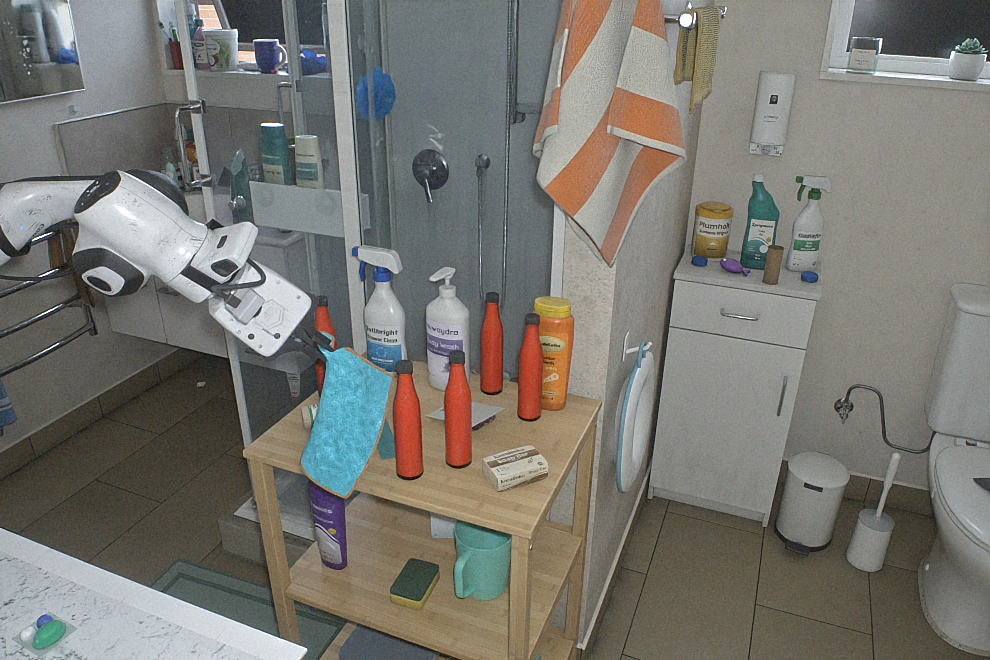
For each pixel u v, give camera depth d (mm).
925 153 1920
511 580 1129
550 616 1368
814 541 2148
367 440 1072
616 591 2022
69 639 731
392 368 1466
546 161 1150
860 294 2131
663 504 2364
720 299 2011
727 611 1956
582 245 1326
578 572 1569
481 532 1409
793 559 2136
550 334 1295
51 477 2441
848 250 2095
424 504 1126
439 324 1366
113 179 832
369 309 1428
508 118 2211
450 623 1313
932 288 2047
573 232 1322
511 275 2543
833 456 2365
